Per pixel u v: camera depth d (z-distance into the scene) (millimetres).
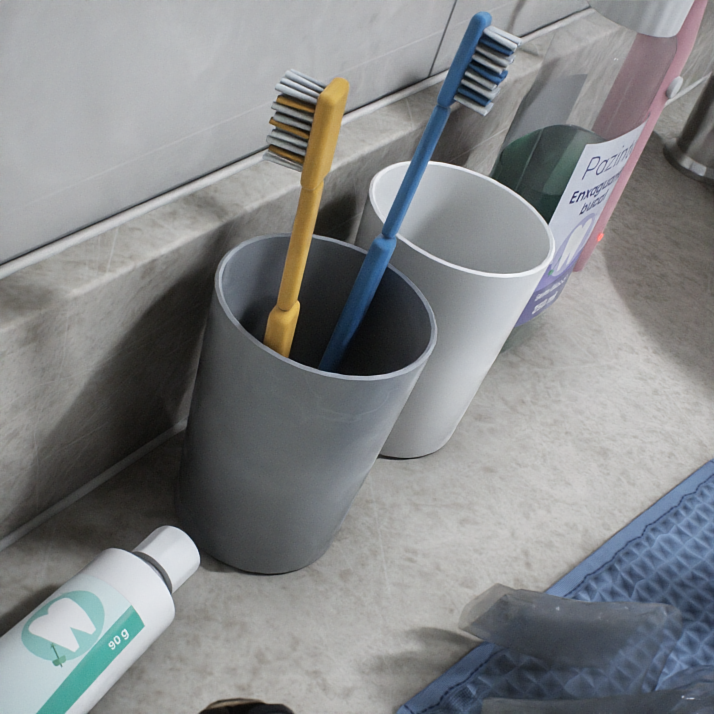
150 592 366
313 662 399
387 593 431
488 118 561
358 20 445
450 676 408
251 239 395
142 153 375
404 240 423
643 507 509
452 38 527
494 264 487
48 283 348
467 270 420
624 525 497
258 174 428
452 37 527
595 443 533
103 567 368
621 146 502
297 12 405
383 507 464
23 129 321
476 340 445
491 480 494
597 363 582
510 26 578
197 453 400
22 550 399
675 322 632
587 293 629
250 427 374
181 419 464
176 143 389
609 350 594
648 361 596
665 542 492
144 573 368
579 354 583
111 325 376
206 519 410
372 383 360
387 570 440
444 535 462
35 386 359
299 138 307
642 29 462
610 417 551
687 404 578
